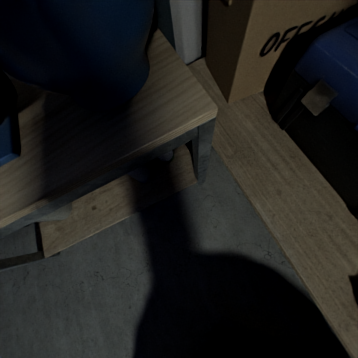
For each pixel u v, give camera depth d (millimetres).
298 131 345
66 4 99
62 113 238
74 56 124
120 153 196
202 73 490
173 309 472
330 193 329
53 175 206
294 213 331
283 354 398
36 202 200
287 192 345
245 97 435
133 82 199
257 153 383
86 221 543
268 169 367
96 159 200
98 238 584
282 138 382
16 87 282
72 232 541
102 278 539
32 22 100
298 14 269
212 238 508
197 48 523
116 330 486
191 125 197
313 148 329
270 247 470
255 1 233
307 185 341
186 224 537
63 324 520
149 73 227
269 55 329
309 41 325
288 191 345
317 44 243
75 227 544
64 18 104
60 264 583
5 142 226
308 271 299
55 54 119
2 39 107
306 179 345
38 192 203
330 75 243
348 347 260
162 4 326
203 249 504
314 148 326
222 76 408
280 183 353
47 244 546
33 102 259
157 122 199
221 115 433
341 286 283
